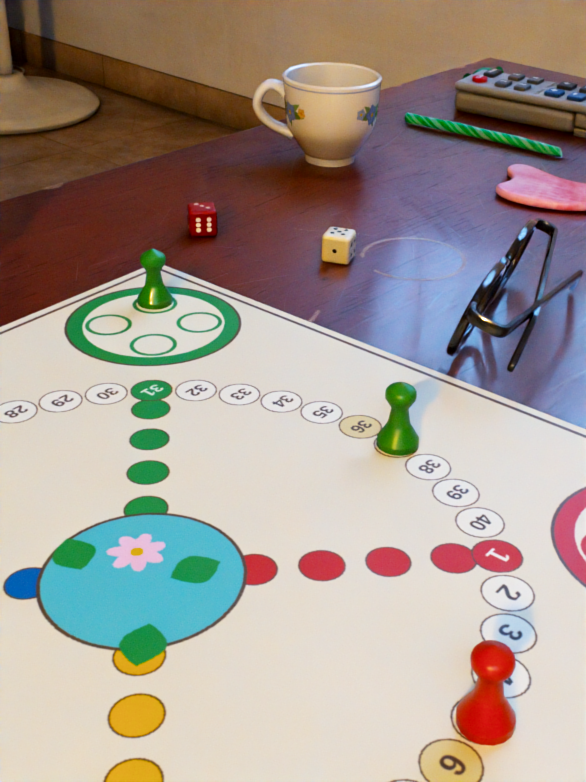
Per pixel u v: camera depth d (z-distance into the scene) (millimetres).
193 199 680
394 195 698
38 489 403
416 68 1928
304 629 343
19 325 515
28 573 363
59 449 426
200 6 2229
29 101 2249
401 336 529
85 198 676
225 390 469
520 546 382
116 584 359
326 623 346
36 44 2622
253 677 325
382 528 389
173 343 504
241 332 516
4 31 2247
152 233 631
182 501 399
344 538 383
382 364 493
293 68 743
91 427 440
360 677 326
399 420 427
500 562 374
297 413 454
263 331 517
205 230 626
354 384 477
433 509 399
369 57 1988
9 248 606
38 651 332
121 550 374
